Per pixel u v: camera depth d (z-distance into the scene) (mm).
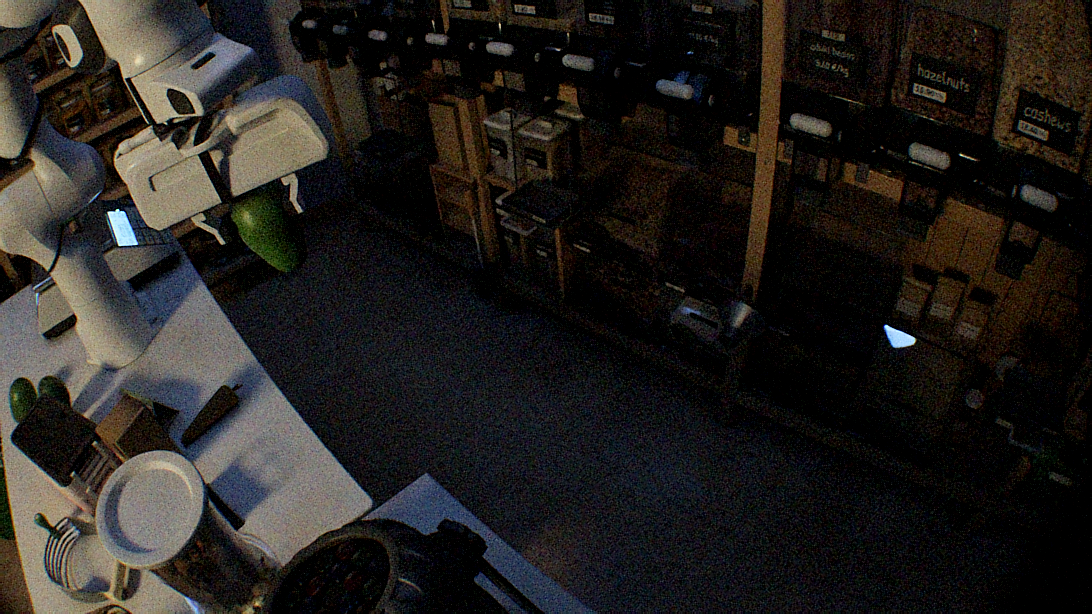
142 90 394
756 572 1173
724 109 1097
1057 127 587
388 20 1729
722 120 1113
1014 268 687
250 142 471
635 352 1717
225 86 388
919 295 1188
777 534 1249
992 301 1194
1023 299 1105
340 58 1936
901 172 929
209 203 489
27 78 672
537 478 1548
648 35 1145
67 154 760
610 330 1763
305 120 466
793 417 1370
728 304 1312
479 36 1441
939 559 1000
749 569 1186
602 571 1274
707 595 1154
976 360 1290
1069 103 561
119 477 378
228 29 2229
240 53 401
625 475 1512
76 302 824
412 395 1866
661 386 1757
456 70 1478
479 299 2222
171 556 320
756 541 1249
